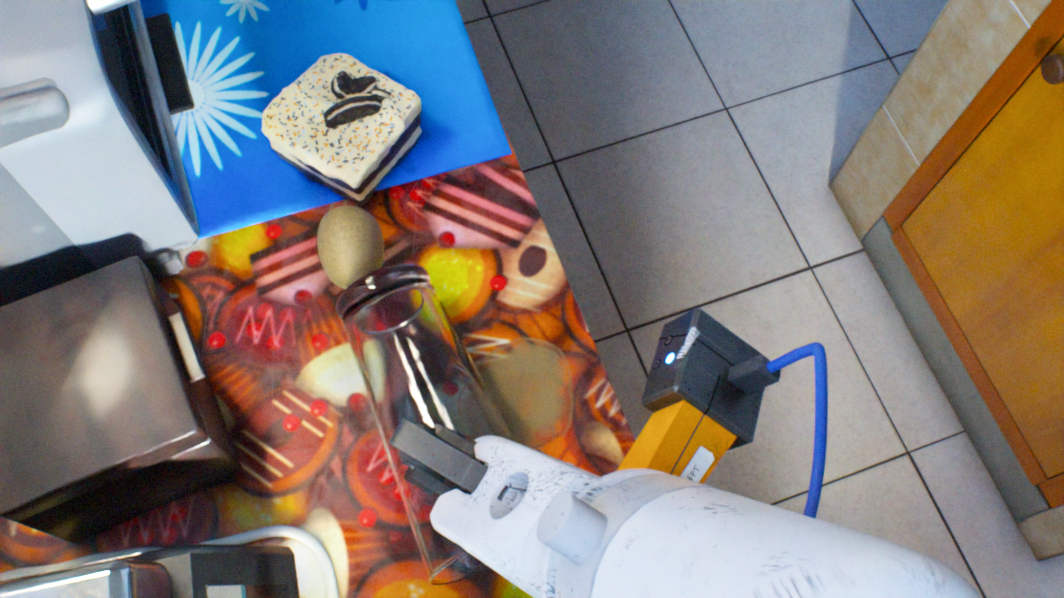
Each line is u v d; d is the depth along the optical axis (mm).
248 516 551
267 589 489
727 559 260
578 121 1646
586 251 1549
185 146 644
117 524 545
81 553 541
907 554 237
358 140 603
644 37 1716
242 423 572
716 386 381
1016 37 1091
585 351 593
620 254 1548
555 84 1674
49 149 442
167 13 656
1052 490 1285
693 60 1699
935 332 1434
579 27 1723
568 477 355
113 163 467
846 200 1561
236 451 565
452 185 637
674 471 374
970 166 1239
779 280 1536
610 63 1693
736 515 282
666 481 332
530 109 1655
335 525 549
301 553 543
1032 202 1151
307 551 543
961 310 1356
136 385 485
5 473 466
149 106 581
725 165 1616
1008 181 1179
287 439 568
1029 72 1088
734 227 1571
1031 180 1141
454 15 690
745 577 248
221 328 595
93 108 436
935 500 1403
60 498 474
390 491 557
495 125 655
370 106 601
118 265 510
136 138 467
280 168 639
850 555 236
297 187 634
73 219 498
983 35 1141
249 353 589
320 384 582
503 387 583
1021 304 1228
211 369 584
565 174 1605
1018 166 1154
